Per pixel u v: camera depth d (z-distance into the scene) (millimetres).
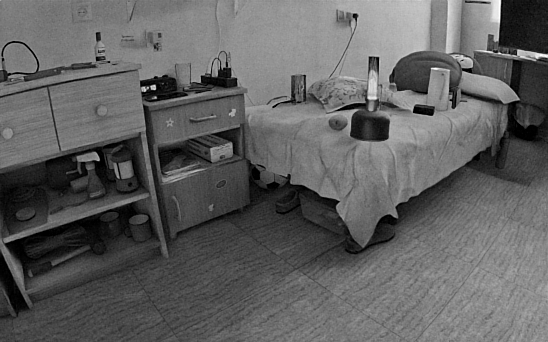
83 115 926
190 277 1186
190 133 1286
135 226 1214
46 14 1091
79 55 1234
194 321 987
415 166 1285
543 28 2150
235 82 1403
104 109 935
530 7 2179
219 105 1332
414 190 1339
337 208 1124
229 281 1168
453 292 1043
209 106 1305
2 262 1015
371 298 1061
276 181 1742
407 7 2608
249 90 1845
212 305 1055
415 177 1312
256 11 1717
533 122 2472
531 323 844
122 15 1296
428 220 1490
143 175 1190
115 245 1217
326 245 1357
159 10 1393
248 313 1023
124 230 1207
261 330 956
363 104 1624
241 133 1466
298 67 2023
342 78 1790
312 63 2088
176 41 1494
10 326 871
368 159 1096
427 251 1275
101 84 935
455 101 1677
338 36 2168
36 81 800
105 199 1124
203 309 1038
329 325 964
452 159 1556
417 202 1655
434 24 2927
